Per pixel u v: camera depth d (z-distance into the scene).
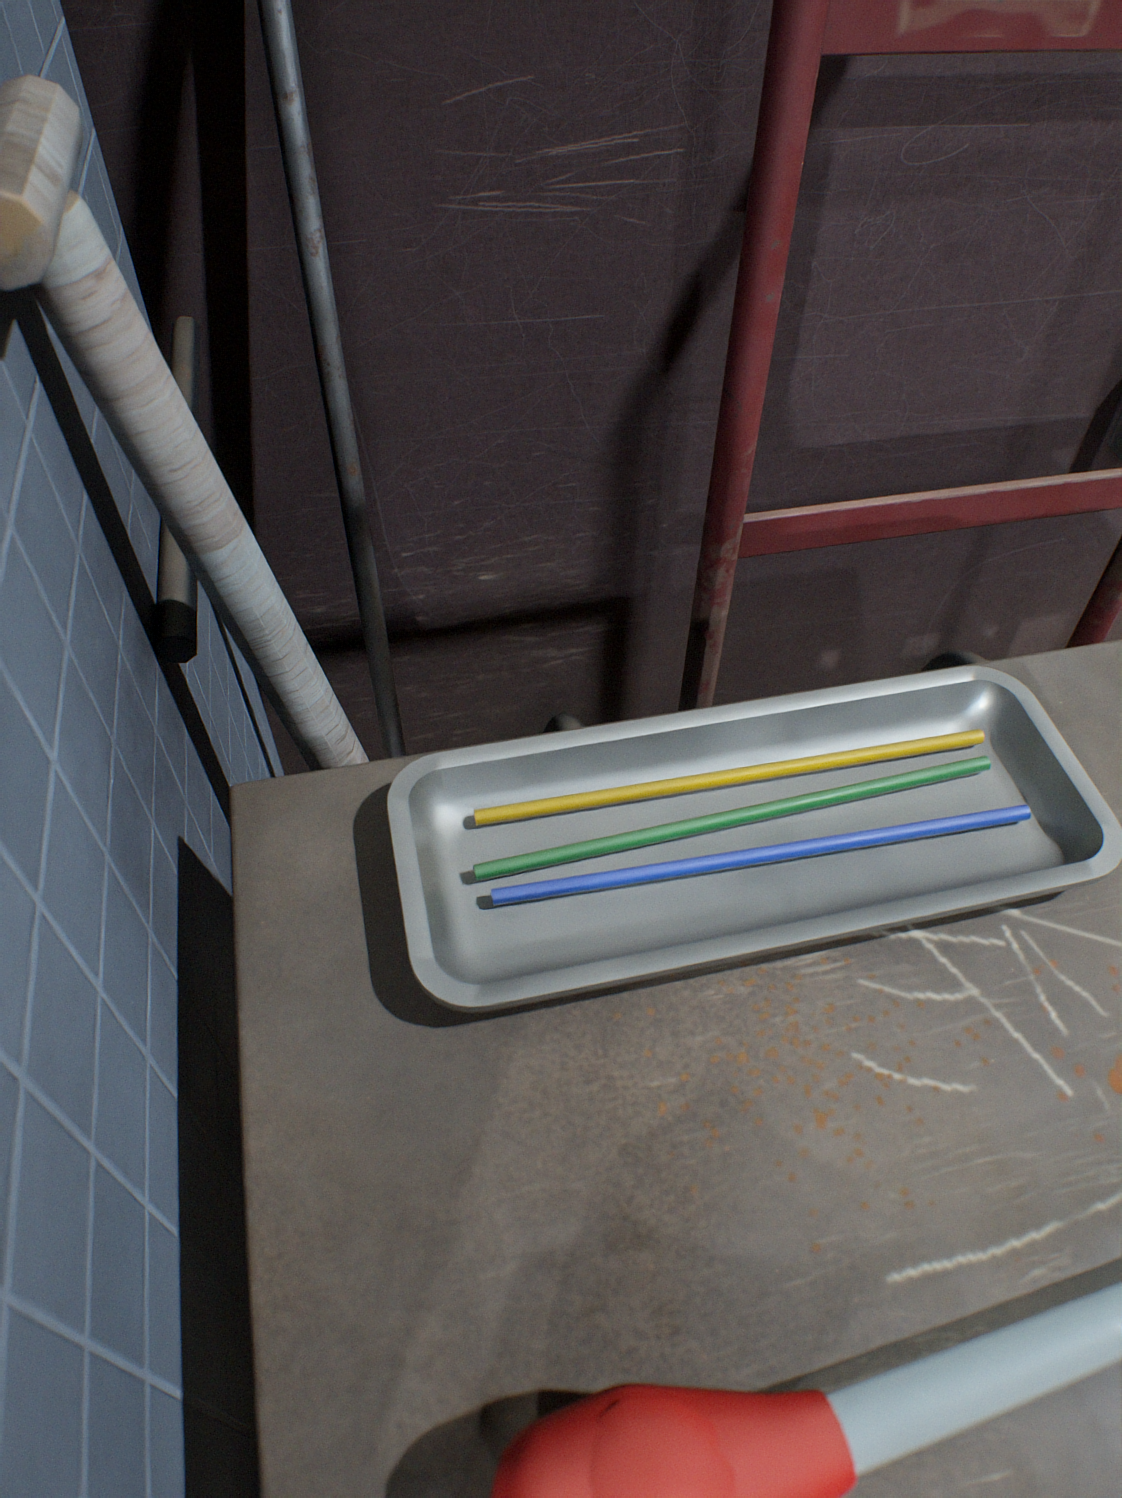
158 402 0.347
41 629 0.301
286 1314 0.281
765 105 0.480
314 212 0.659
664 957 0.333
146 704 0.418
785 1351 0.278
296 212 0.657
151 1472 0.266
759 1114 0.321
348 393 0.745
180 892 0.423
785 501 1.006
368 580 0.841
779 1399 0.242
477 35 0.649
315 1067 0.328
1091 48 0.488
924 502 0.695
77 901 0.295
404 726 1.124
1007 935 0.362
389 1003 0.342
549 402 0.866
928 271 0.850
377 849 0.381
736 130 0.730
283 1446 0.261
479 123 0.690
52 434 0.342
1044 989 0.349
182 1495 0.286
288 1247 0.293
